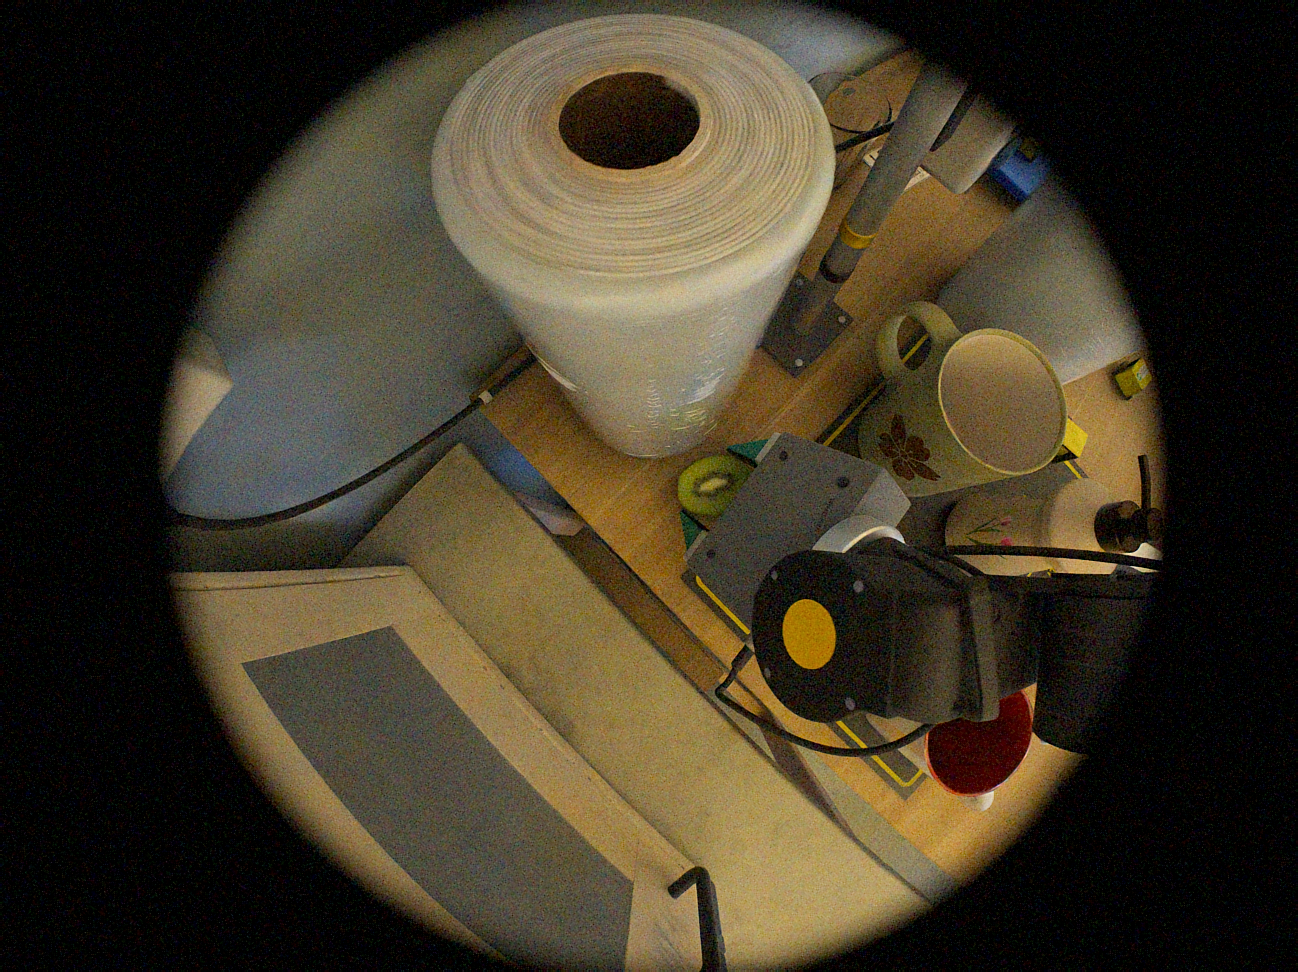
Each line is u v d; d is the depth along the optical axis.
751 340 0.198
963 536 0.331
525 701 0.384
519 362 0.394
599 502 0.375
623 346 0.158
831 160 0.142
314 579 0.278
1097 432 0.377
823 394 0.386
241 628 0.195
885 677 0.122
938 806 0.332
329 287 0.233
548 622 0.409
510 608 0.412
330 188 0.190
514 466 0.646
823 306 0.337
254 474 0.282
